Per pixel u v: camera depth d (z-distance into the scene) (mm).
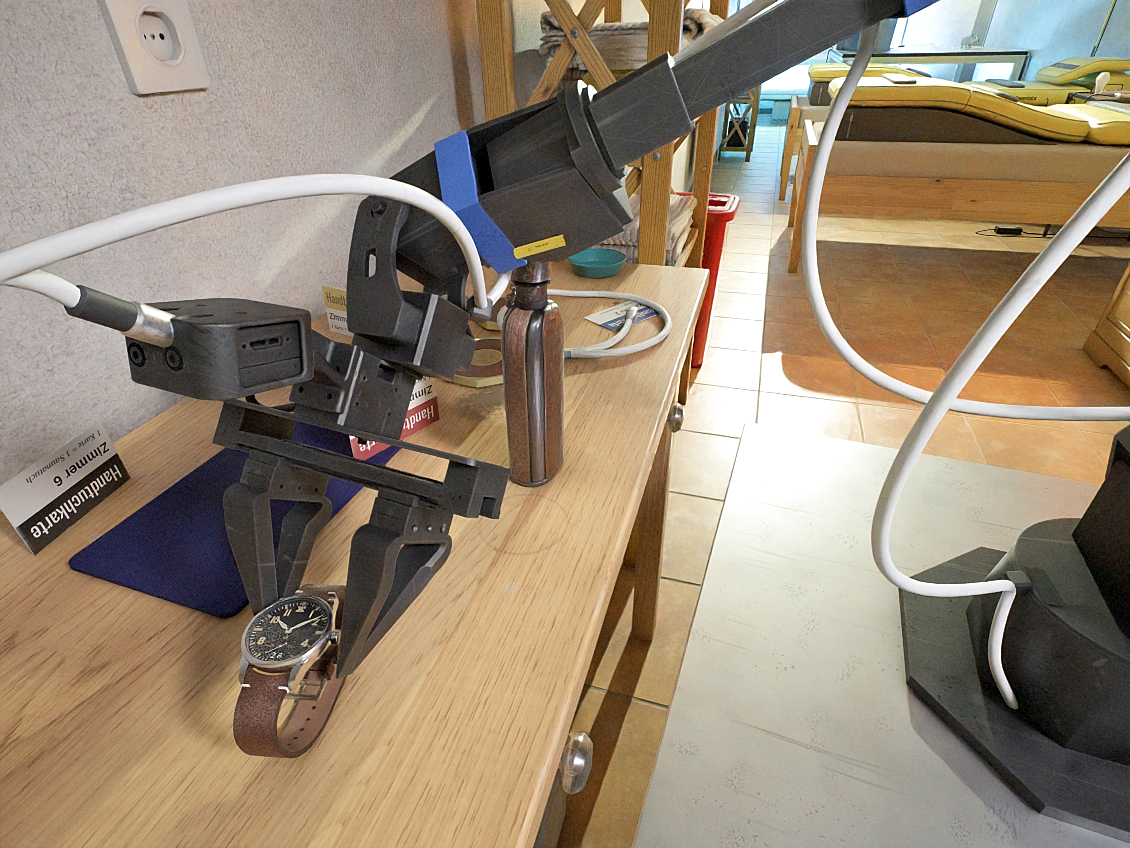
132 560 391
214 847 254
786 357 2284
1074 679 323
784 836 312
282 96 665
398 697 310
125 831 260
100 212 499
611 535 406
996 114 2601
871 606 435
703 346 2182
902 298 2750
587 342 661
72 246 152
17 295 451
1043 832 311
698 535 1489
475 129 267
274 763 283
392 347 276
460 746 288
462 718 300
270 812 265
